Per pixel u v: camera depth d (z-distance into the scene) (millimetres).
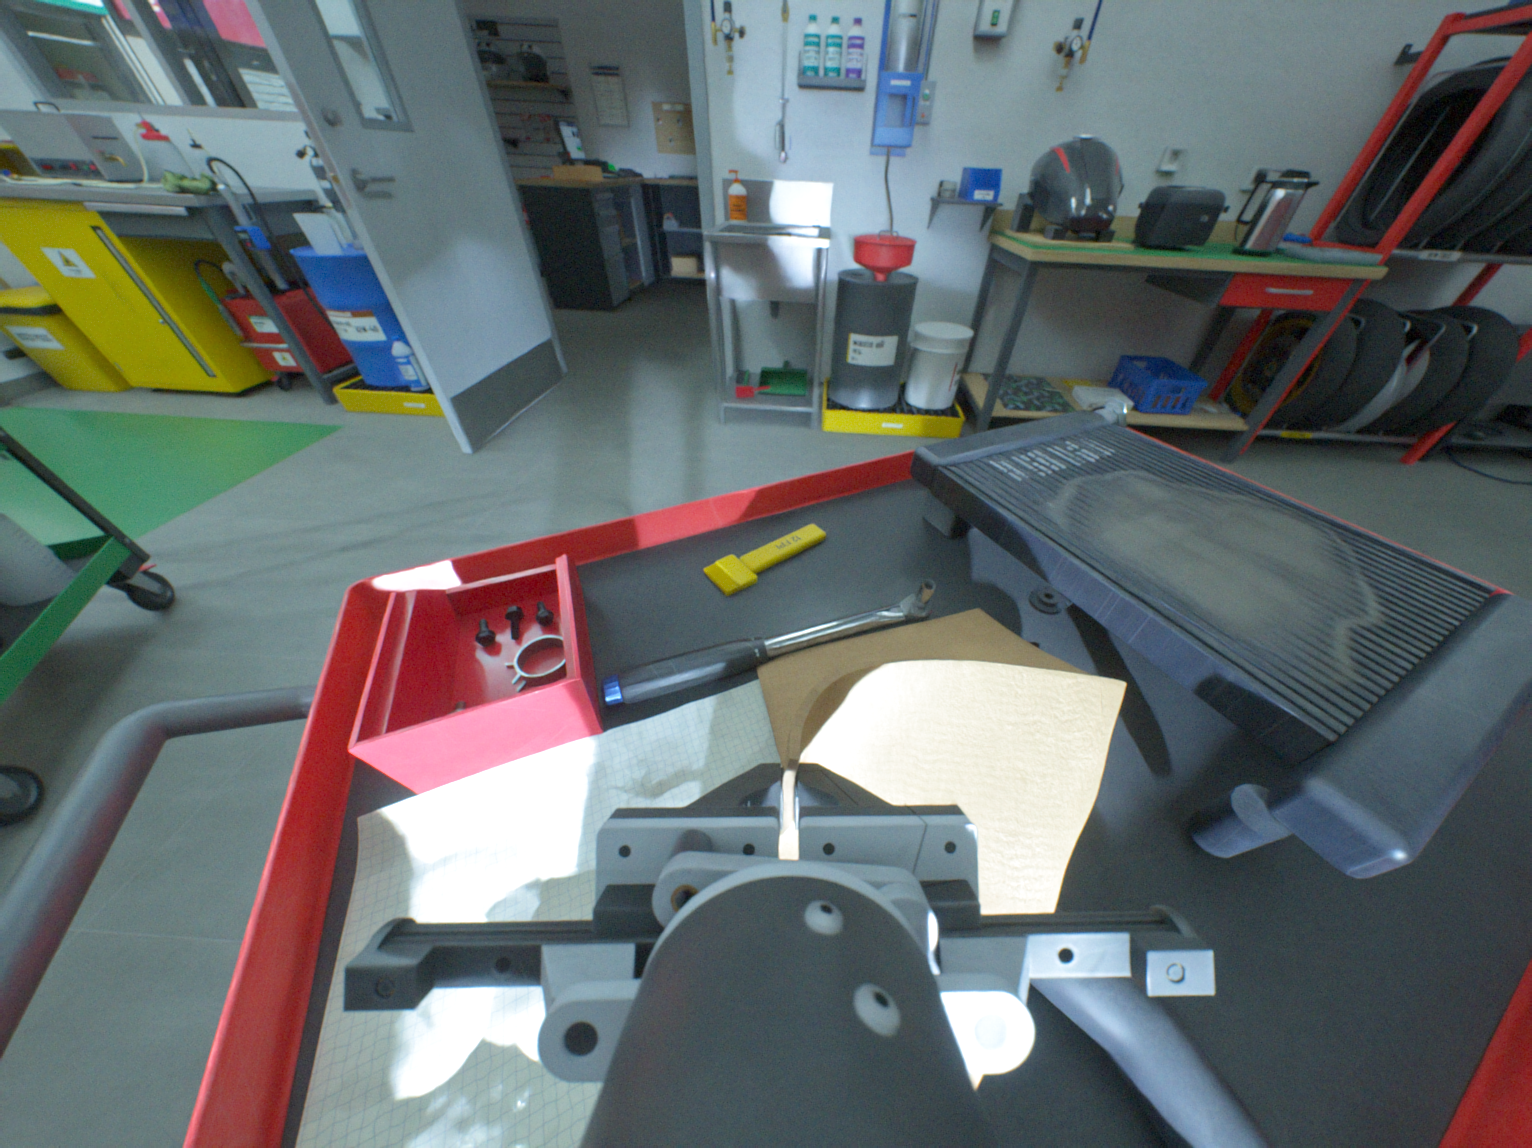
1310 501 2154
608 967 91
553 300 4179
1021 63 1952
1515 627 285
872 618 378
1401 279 2377
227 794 1015
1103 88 1987
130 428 2232
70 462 1986
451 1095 189
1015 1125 189
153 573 1377
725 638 376
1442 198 1766
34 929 188
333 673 303
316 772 262
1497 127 1634
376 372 2395
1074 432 487
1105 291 2477
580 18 4183
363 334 2277
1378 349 2087
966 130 2094
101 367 2455
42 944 188
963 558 466
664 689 324
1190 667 271
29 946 185
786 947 66
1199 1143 169
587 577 423
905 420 2445
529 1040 201
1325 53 1892
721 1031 55
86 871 208
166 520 1717
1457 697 242
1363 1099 199
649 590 414
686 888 91
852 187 2245
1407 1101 199
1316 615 295
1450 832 283
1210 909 248
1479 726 230
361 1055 196
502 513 1834
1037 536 340
